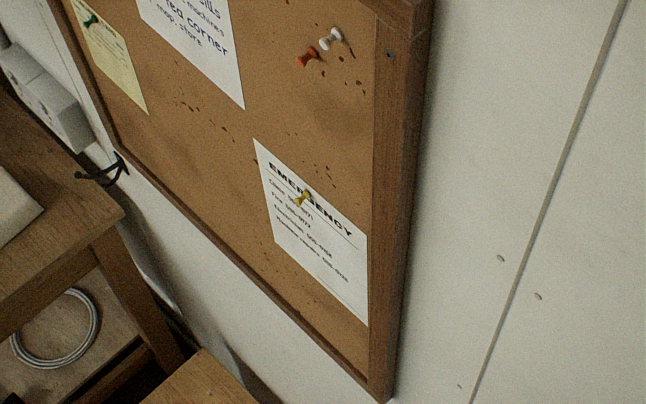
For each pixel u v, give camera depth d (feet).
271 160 2.681
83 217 5.155
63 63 4.202
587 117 1.455
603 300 1.814
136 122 3.683
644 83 1.300
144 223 5.487
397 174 2.004
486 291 2.230
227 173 3.151
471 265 2.194
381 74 1.748
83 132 4.723
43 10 3.804
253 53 2.235
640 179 1.458
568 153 1.580
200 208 3.842
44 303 5.485
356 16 1.719
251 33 2.161
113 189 5.522
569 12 1.321
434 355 2.885
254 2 2.030
